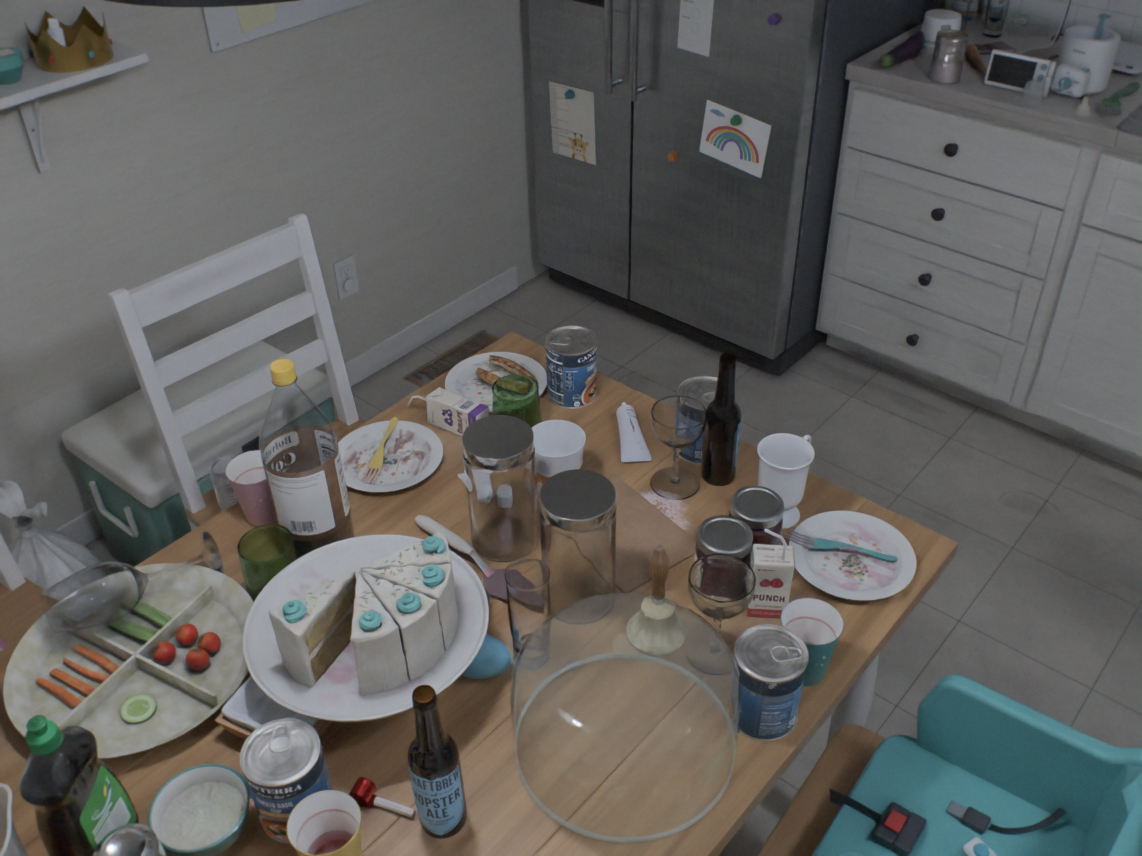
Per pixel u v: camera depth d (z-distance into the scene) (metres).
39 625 1.437
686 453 1.723
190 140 2.474
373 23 2.745
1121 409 2.677
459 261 3.361
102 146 2.315
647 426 1.806
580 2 2.936
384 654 1.216
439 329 3.400
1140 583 2.513
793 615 1.376
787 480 1.542
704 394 1.688
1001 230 2.664
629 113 3.011
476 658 1.355
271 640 1.315
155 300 1.905
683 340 3.364
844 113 2.834
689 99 2.851
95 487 2.428
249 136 2.593
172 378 1.979
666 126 2.946
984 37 2.861
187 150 2.478
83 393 2.517
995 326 2.794
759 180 2.828
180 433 2.028
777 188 2.802
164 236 2.521
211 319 2.719
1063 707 2.239
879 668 2.332
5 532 2.499
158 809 1.204
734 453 1.648
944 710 1.459
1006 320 2.764
